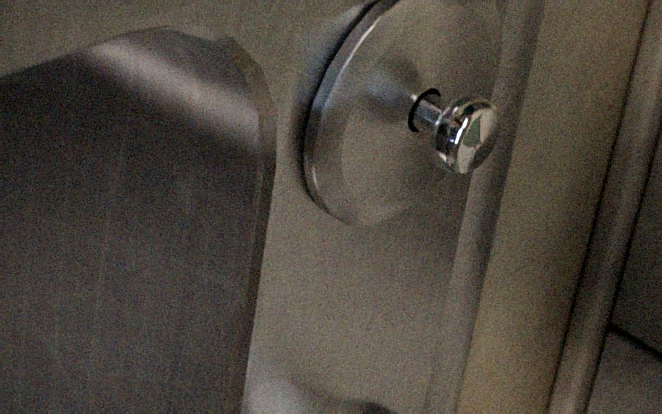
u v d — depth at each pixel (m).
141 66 0.459
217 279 0.471
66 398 0.530
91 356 0.516
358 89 0.445
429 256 0.520
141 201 0.480
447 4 0.456
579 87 0.542
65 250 0.507
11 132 0.504
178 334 0.489
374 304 0.511
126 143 0.476
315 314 0.491
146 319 0.495
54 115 0.490
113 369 0.511
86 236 0.499
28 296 0.525
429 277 0.525
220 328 0.477
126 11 0.384
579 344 0.607
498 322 0.574
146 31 0.396
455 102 0.453
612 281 0.595
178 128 0.461
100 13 0.379
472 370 0.576
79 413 0.529
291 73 0.435
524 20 0.495
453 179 0.510
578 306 0.602
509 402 0.605
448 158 0.454
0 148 0.510
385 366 0.531
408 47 0.451
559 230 0.574
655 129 0.567
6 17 0.360
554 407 0.623
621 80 0.558
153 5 0.390
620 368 0.607
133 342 0.502
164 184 0.472
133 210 0.483
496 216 0.534
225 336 0.477
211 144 0.456
